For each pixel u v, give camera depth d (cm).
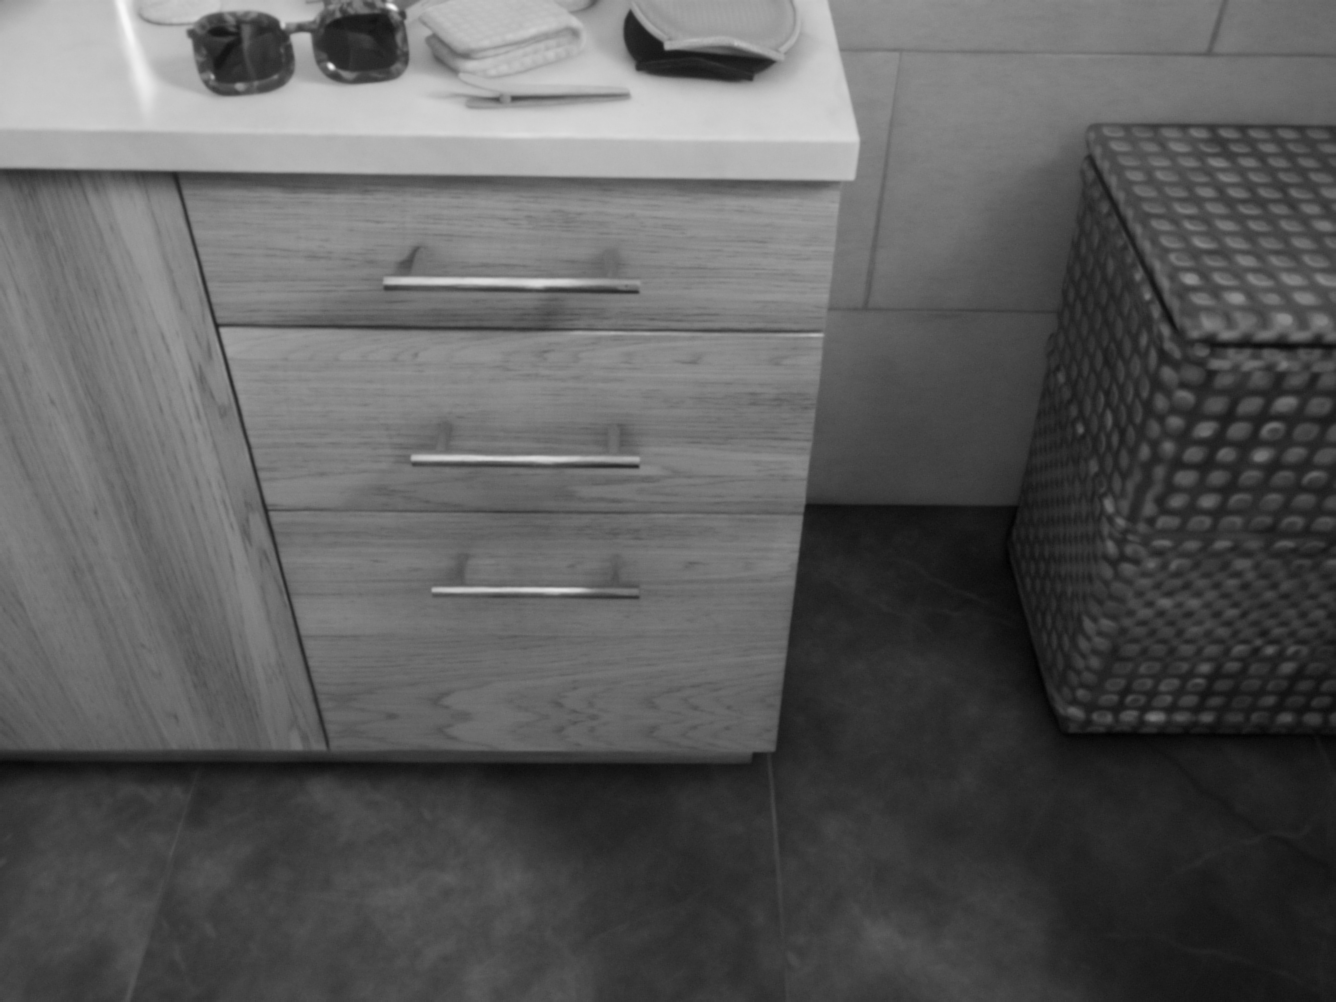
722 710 123.0
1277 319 102.3
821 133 82.2
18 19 92.2
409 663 118.0
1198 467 112.9
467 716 123.3
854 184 137.4
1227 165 120.3
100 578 110.1
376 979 120.5
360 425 99.0
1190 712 138.3
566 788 136.2
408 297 91.2
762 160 82.7
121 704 121.6
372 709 122.4
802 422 99.2
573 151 82.1
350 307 91.8
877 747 140.8
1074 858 131.3
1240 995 121.0
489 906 126.1
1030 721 143.8
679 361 95.2
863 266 144.2
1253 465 112.8
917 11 124.9
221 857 129.5
